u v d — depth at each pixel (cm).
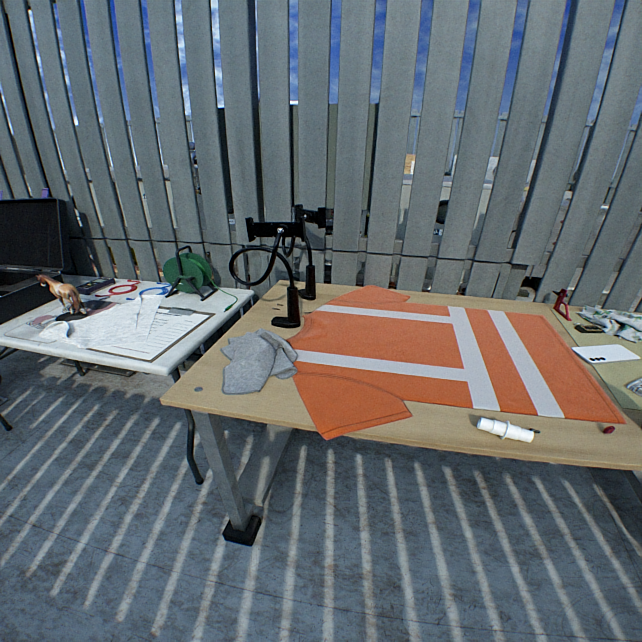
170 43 92.1
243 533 102.9
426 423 60.5
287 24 84.4
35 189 131.6
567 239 101.2
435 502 119.6
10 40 99.4
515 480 127.4
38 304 117.0
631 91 75.8
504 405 64.2
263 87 95.2
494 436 57.3
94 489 120.3
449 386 69.9
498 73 81.3
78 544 99.6
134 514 112.0
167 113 104.7
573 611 81.6
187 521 111.0
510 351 82.8
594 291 108.0
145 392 176.0
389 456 140.2
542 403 64.6
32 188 131.6
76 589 86.1
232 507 94.0
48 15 91.6
